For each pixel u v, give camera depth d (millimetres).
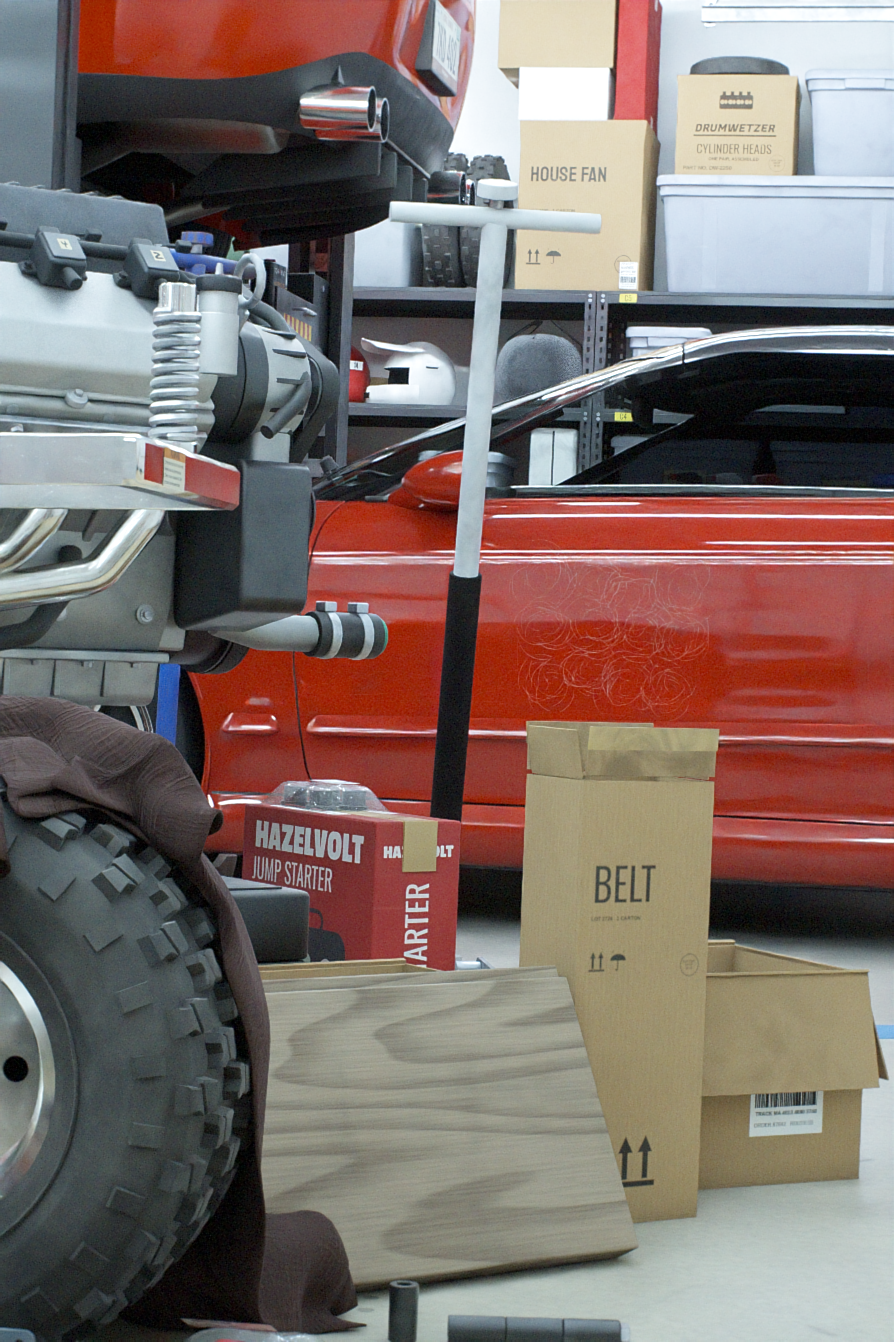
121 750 2257
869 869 5468
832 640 5465
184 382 1865
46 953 2145
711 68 9927
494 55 10565
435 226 10037
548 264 9960
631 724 3068
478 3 10576
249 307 3014
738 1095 3166
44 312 2885
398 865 3324
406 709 5620
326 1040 2658
